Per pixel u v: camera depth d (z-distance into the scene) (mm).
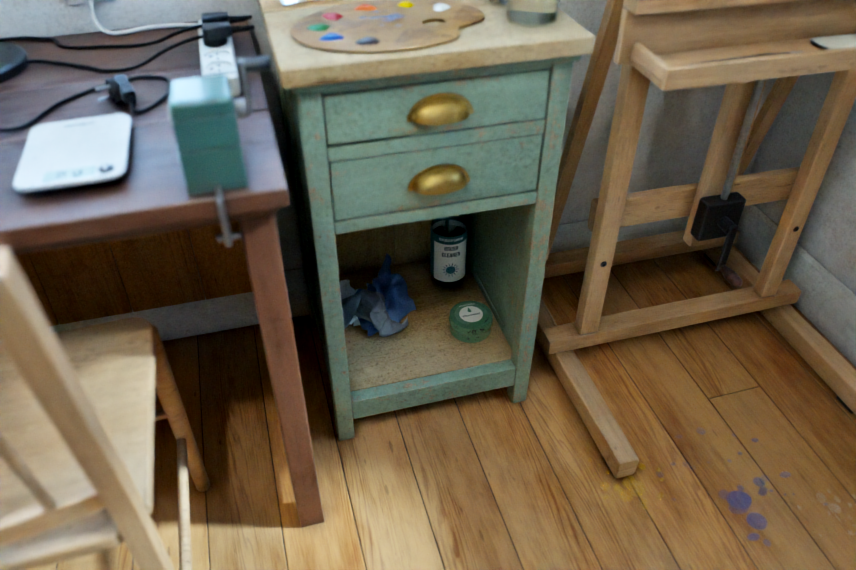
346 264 1719
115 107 1017
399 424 1521
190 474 1423
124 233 841
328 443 1482
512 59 1020
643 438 1489
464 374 1477
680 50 1137
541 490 1393
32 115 1001
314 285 1605
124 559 1281
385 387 1450
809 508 1355
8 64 1097
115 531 824
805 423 1515
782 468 1427
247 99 812
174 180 863
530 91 1087
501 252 1497
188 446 1292
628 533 1320
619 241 1851
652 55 1067
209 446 1476
